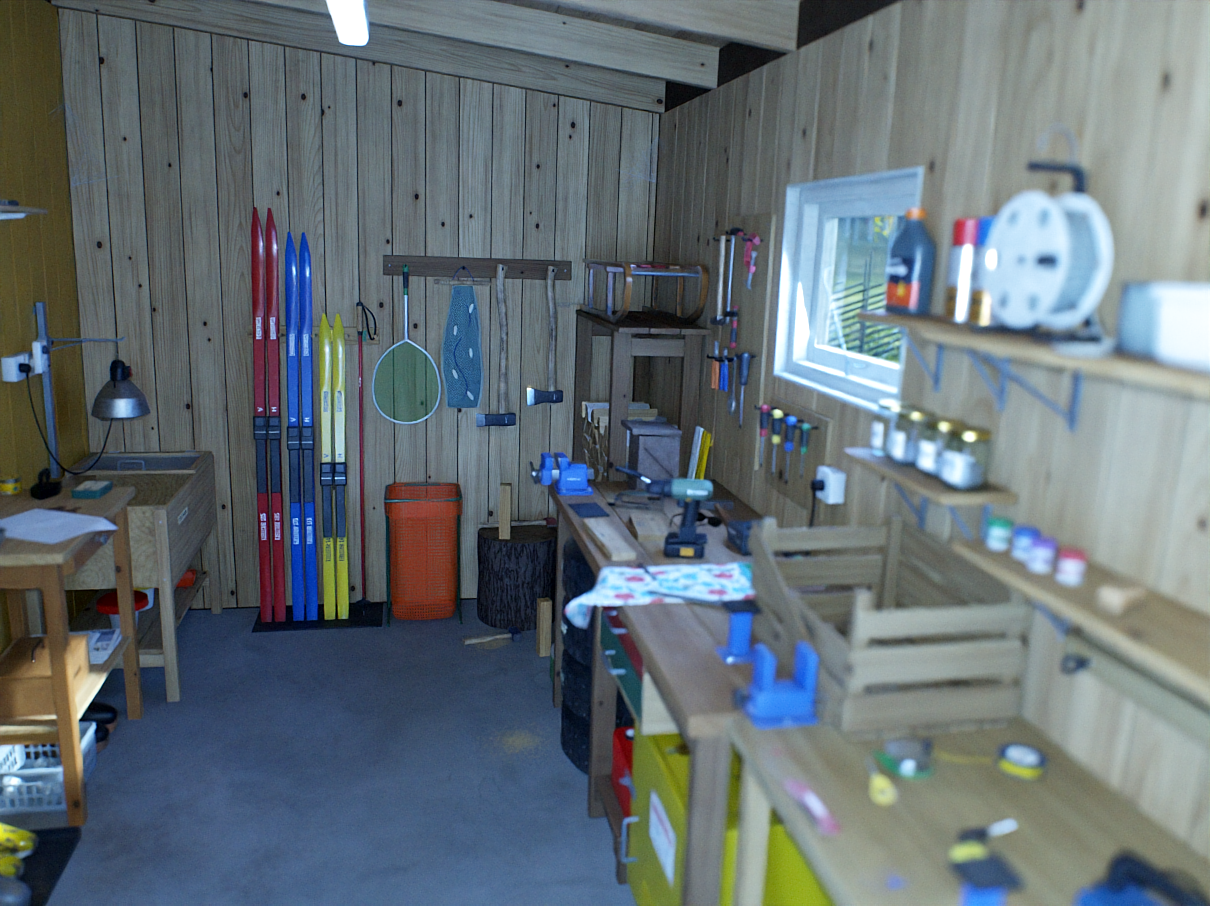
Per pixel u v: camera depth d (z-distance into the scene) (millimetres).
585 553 2784
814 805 1478
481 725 3455
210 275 4094
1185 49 1413
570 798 3018
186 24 3814
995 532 1665
